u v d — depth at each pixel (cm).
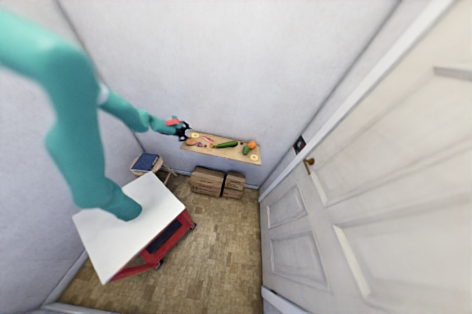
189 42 56.4
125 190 66.2
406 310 26.1
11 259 51.2
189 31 53.4
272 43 53.2
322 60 55.3
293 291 62.2
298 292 58.8
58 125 19.9
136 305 76.3
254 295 90.7
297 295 58.9
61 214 67.4
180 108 84.9
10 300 52.6
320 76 60.3
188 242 107.4
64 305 68.7
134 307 75.5
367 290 34.4
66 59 16.0
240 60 59.7
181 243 105.9
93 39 59.0
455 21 27.4
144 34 55.7
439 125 27.6
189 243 107.1
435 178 26.6
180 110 86.2
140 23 52.8
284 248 79.5
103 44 60.3
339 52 52.3
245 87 69.4
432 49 30.6
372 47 47.2
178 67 65.2
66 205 69.1
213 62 61.7
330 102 65.4
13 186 48.7
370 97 45.0
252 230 125.2
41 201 58.2
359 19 44.2
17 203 50.6
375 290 32.9
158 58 62.9
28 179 52.6
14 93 44.6
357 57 52.6
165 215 61.5
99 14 51.7
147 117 47.5
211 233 116.2
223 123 90.5
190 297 83.8
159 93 78.0
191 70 65.7
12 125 45.7
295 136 91.2
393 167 35.3
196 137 93.7
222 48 56.9
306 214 66.1
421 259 26.2
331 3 42.3
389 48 41.0
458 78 26.3
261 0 44.1
